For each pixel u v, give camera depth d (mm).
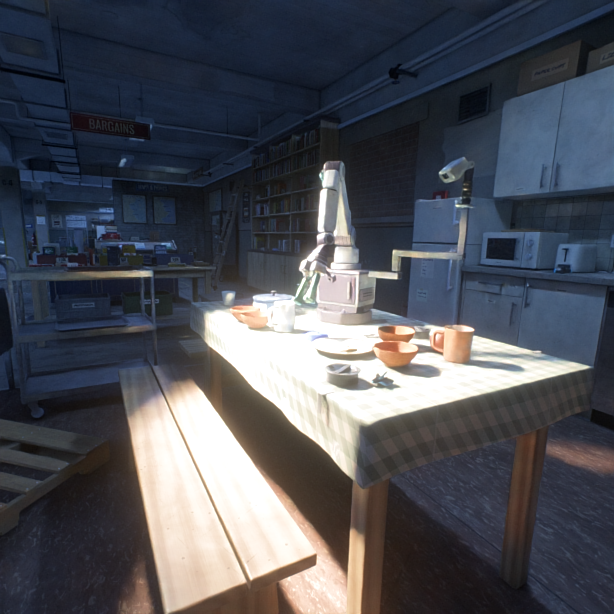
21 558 1328
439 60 3946
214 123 7775
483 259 3141
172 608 679
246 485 1023
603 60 2488
